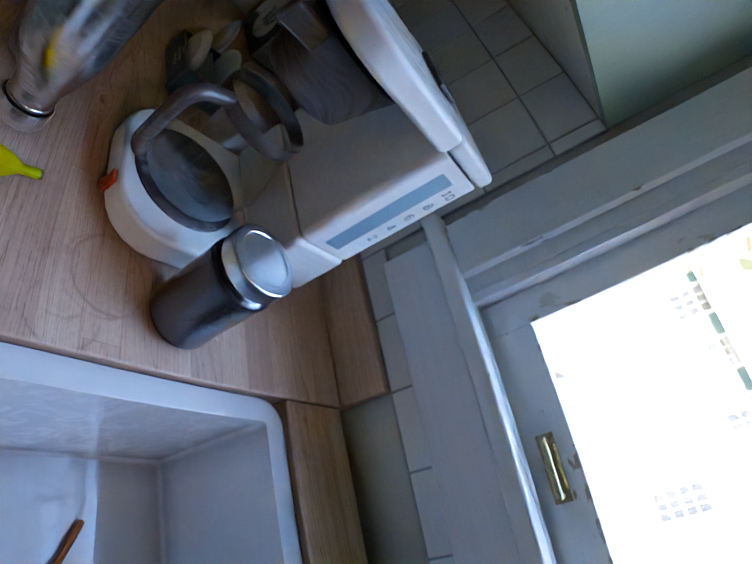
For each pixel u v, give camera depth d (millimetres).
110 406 368
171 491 553
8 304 294
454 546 472
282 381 539
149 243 410
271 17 845
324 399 595
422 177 423
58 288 336
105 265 387
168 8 662
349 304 668
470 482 489
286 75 353
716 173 449
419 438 553
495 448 470
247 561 448
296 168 505
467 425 515
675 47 437
